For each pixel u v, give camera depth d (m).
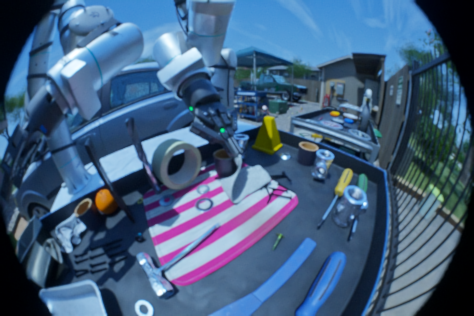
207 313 0.089
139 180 0.288
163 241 0.177
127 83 1.683
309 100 9.316
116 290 0.082
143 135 1.153
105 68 0.120
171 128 1.315
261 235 0.190
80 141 0.703
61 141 0.213
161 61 0.240
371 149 0.341
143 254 0.137
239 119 3.976
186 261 0.152
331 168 0.333
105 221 0.190
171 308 0.088
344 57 3.599
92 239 0.142
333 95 5.045
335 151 0.332
